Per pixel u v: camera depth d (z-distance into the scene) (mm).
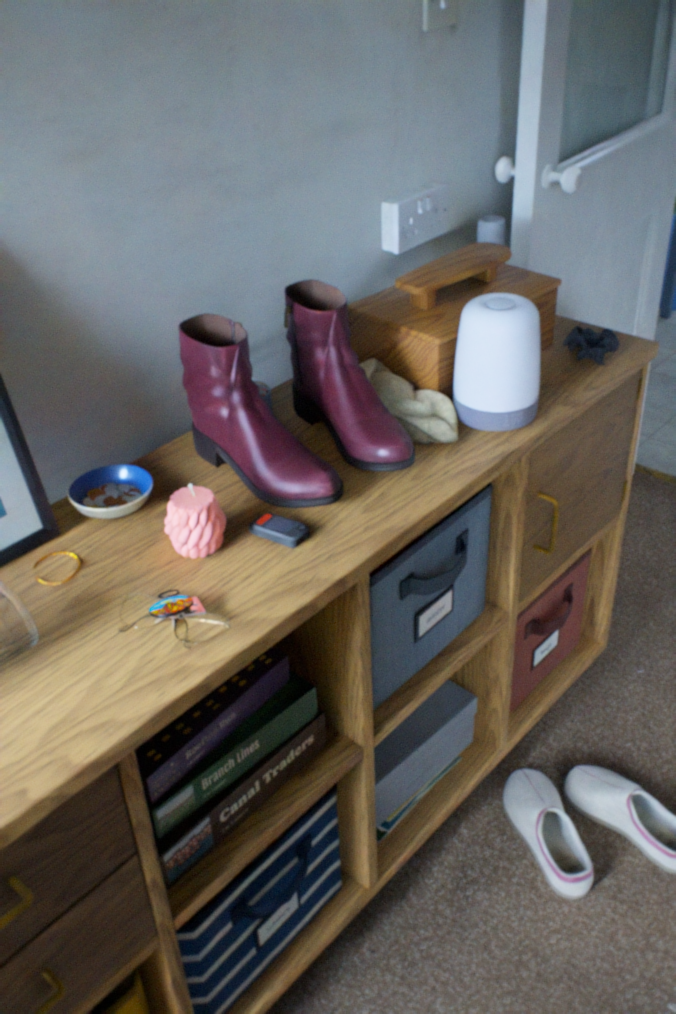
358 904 1535
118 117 1214
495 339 1339
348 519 1250
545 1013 1502
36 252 1193
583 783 1801
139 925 1108
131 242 1294
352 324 1538
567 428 1514
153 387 1411
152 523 1260
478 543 1488
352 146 1551
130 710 986
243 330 1293
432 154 1712
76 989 1060
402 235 1669
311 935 1492
